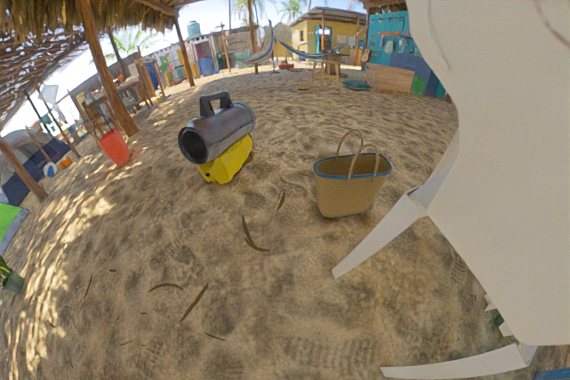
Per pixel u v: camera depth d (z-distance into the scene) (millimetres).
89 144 2177
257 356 369
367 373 311
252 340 403
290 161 1008
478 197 114
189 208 787
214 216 748
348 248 614
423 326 373
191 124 640
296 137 1220
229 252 621
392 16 2740
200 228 701
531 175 55
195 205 797
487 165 95
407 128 1367
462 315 355
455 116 1867
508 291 83
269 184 880
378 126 1358
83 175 1221
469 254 139
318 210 750
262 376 327
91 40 724
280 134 1273
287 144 1153
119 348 305
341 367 337
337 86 2311
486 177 99
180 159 1134
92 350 257
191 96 3009
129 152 1328
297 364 354
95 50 829
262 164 1002
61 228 671
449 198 156
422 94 2735
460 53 73
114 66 3286
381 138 1198
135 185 967
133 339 345
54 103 967
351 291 500
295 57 8220
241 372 332
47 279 382
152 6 1629
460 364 123
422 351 318
